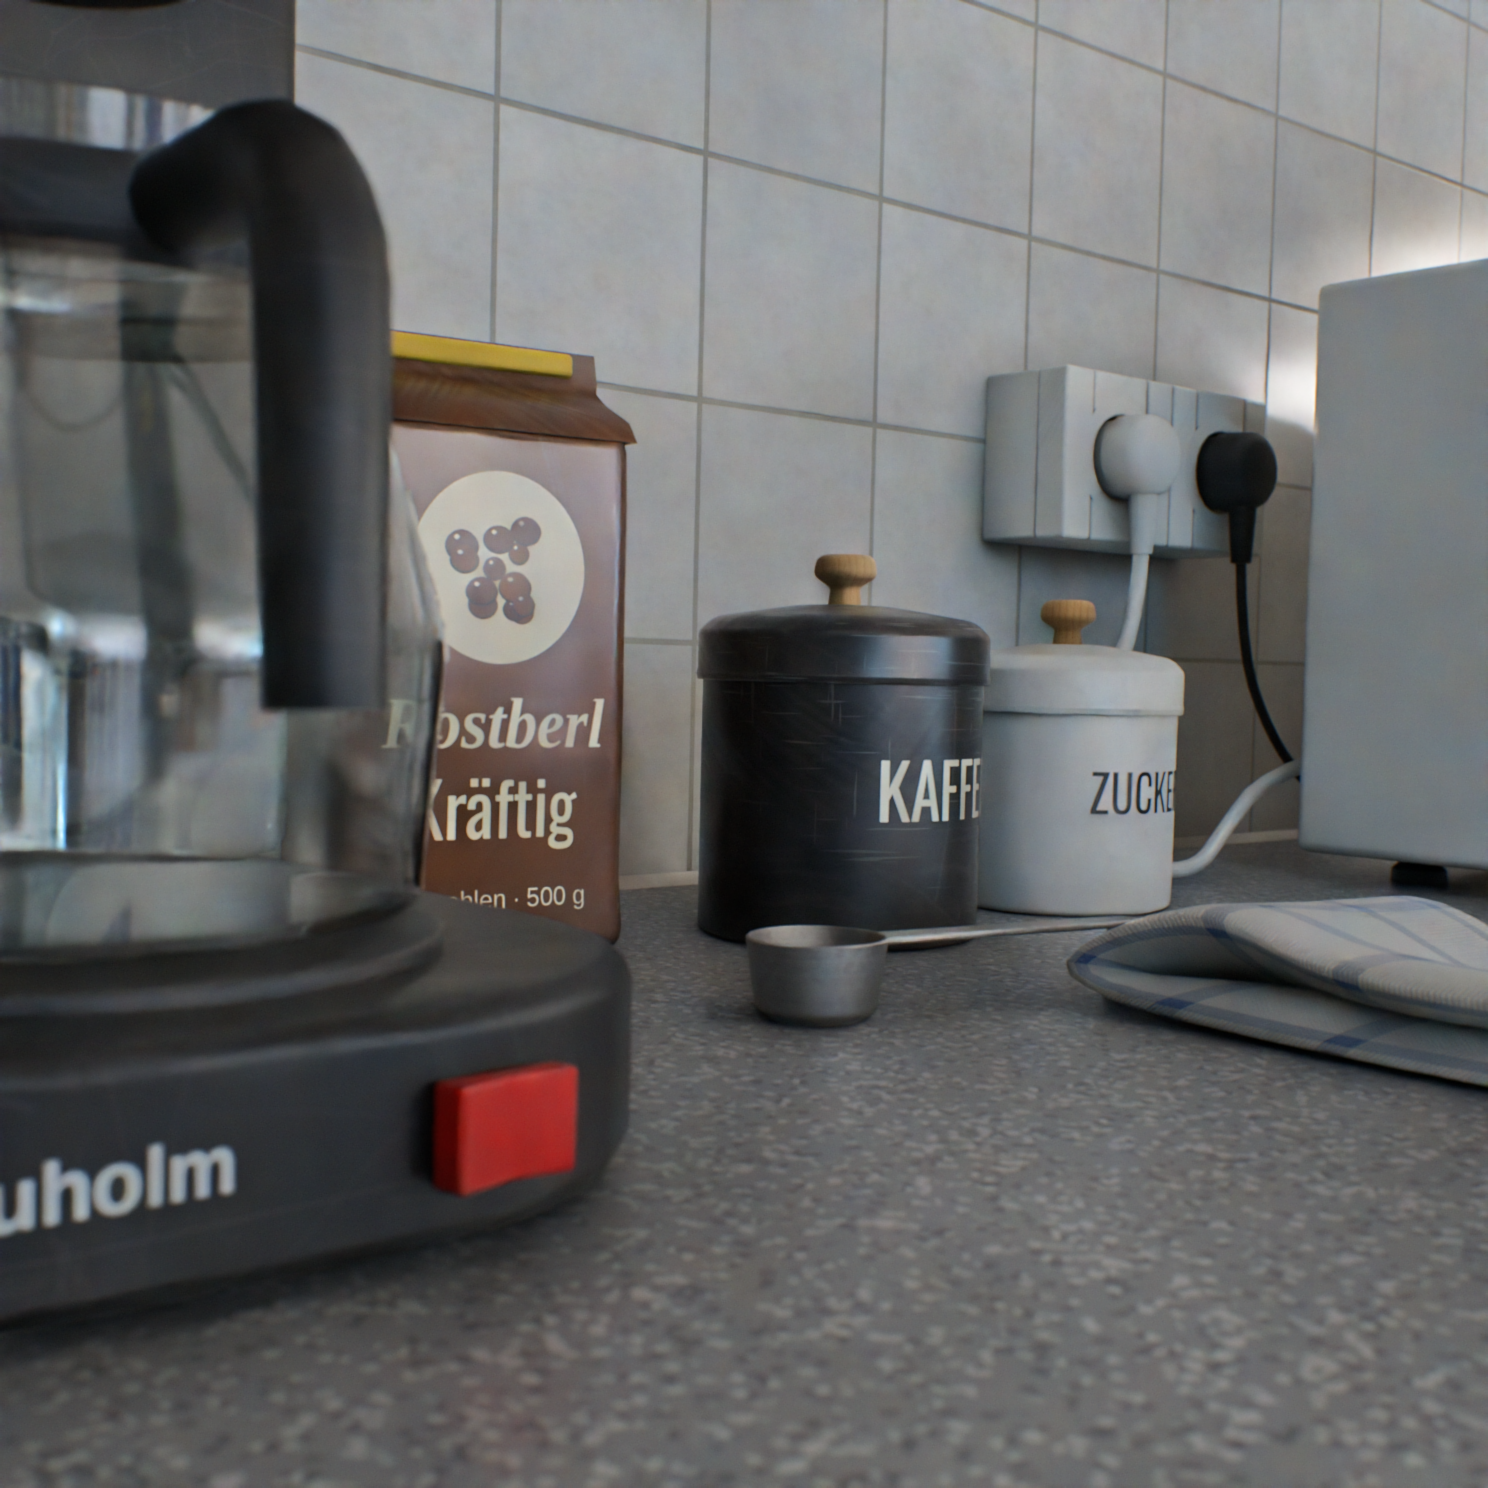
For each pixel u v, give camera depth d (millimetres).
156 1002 254
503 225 675
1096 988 479
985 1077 402
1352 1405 225
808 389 777
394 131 644
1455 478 762
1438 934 517
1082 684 663
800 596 780
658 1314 250
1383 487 787
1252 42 969
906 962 558
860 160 790
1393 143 1063
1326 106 1017
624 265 711
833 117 778
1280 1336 248
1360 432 796
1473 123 1120
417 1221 260
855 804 570
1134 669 667
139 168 259
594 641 555
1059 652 675
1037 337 870
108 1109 230
